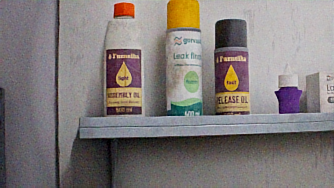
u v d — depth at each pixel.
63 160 0.894
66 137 0.900
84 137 0.776
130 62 0.859
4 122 0.850
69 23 0.919
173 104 0.886
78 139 0.907
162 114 0.967
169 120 0.827
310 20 1.095
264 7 1.060
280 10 1.072
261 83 1.043
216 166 0.996
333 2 1.119
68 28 0.917
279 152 1.044
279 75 0.969
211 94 1.005
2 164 0.816
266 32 1.057
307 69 1.083
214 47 1.015
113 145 0.836
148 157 0.951
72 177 0.897
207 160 0.990
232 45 0.919
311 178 1.065
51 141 0.904
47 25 0.919
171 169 0.964
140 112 0.863
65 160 0.895
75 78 0.915
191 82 0.890
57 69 0.919
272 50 1.058
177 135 0.830
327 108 0.977
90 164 0.911
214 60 0.939
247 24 1.044
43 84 0.907
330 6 1.116
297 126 0.906
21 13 0.902
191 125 0.840
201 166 0.985
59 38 0.910
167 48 0.904
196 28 0.905
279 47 1.064
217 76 0.925
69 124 0.904
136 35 0.871
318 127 0.920
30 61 0.902
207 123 0.849
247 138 1.023
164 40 0.981
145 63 0.964
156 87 0.968
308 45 1.088
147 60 0.966
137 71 0.865
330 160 1.084
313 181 1.066
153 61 0.970
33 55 0.905
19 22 0.900
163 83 0.973
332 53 1.107
